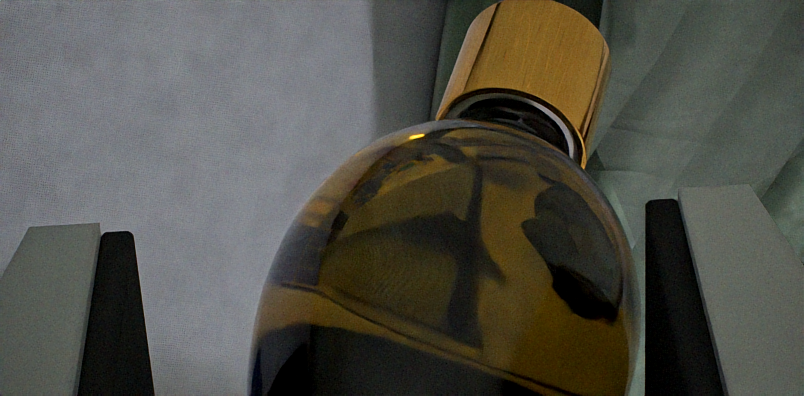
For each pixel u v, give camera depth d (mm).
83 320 134
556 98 163
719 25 449
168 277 468
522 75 163
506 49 165
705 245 138
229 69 467
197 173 468
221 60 466
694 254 137
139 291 145
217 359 474
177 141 465
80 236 142
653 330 143
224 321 474
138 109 461
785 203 472
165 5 460
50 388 129
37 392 129
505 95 163
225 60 467
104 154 460
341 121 479
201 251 470
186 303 470
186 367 472
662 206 143
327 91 476
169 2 460
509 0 170
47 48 452
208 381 474
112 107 459
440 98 482
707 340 131
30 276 139
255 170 473
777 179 467
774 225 139
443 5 485
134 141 462
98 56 456
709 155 459
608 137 448
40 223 457
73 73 455
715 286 134
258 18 468
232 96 468
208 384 474
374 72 480
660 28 443
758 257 136
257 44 469
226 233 472
